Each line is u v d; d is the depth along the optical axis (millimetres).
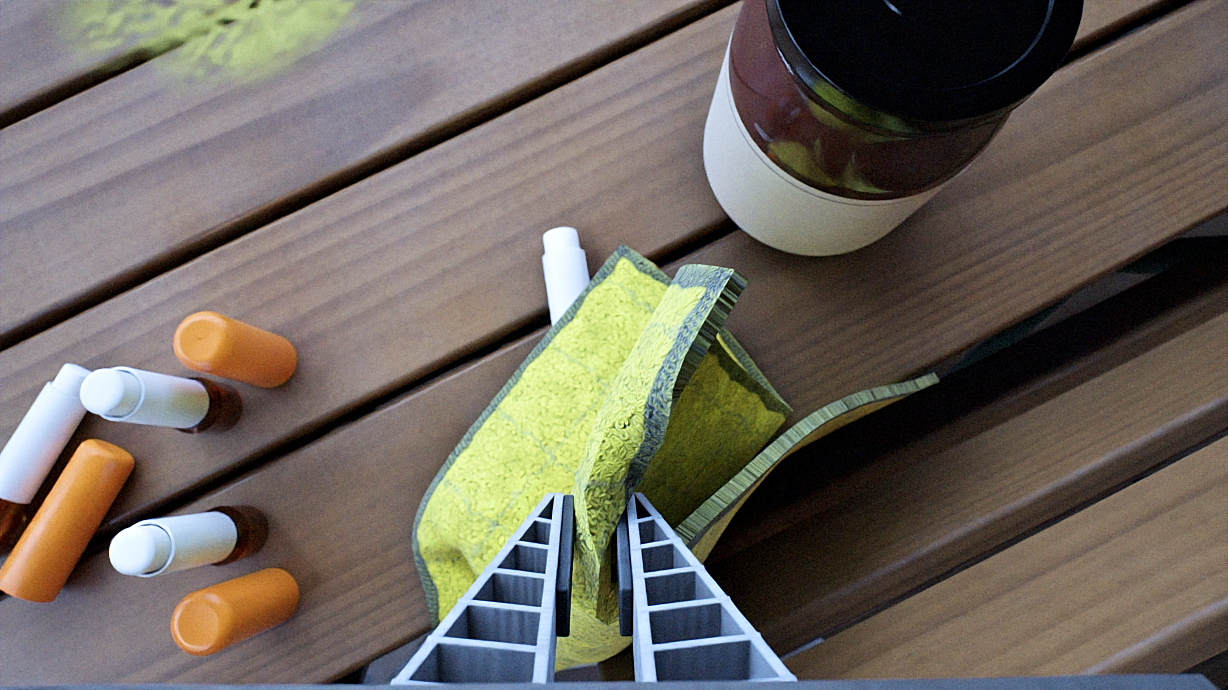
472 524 268
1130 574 196
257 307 308
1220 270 364
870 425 368
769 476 361
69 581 291
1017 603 205
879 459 330
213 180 317
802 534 293
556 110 322
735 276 137
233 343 255
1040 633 191
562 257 295
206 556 253
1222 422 257
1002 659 188
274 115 321
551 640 112
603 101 322
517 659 106
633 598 124
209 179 317
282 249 312
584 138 320
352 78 324
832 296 309
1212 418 257
